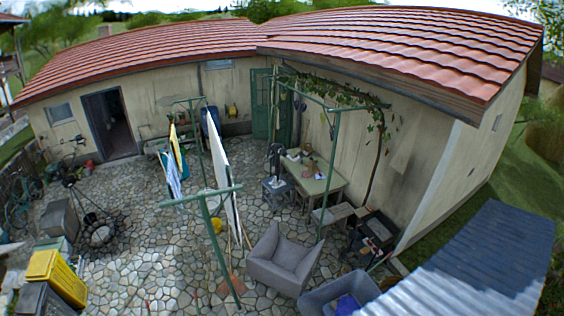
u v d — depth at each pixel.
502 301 0.529
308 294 1.962
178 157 2.134
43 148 3.913
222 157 1.675
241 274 2.740
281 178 3.888
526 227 0.863
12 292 1.236
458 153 1.989
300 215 3.749
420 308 0.701
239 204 3.963
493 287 0.627
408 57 1.781
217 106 5.758
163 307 2.177
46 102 3.499
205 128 5.462
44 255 1.551
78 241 2.788
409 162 2.195
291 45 3.608
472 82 1.176
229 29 6.155
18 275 1.465
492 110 2.035
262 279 2.274
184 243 3.126
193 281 2.577
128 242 2.997
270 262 2.206
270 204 3.786
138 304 2.136
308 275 2.101
